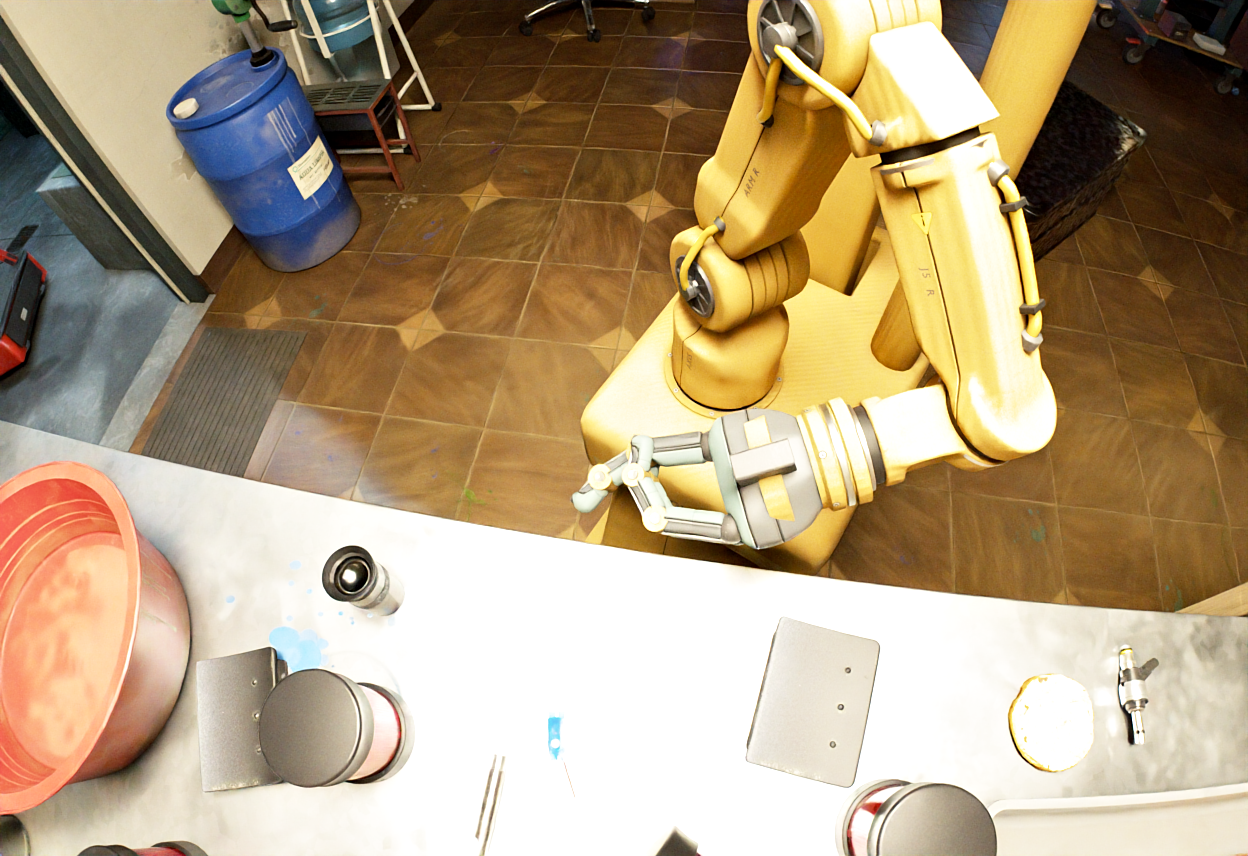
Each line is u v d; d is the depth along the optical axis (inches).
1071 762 13.30
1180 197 72.31
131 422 64.02
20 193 97.38
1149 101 85.40
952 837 10.50
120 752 13.84
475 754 15.23
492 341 65.33
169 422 63.31
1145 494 51.32
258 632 17.13
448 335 66.20
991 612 15.99
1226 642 14.45
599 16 101.69
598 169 78.48
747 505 12.31
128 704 13.53
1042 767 13.46
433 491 57.05
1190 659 14.43
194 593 17.84
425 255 72.90
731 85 87.13
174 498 19.63
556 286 68.57
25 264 72.88
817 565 21.36
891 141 9.65
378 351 65.89
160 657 15.03
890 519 52.59
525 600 17.25
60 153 49.42
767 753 14.13
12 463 21.02
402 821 14.41
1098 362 59.03
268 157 59.13
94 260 80.76
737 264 17.11
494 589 17.46
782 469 11.61
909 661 15.59
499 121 86.05
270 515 19.07
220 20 62.36
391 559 18.10
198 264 69.16
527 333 65.51
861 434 11.84
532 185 77.78
